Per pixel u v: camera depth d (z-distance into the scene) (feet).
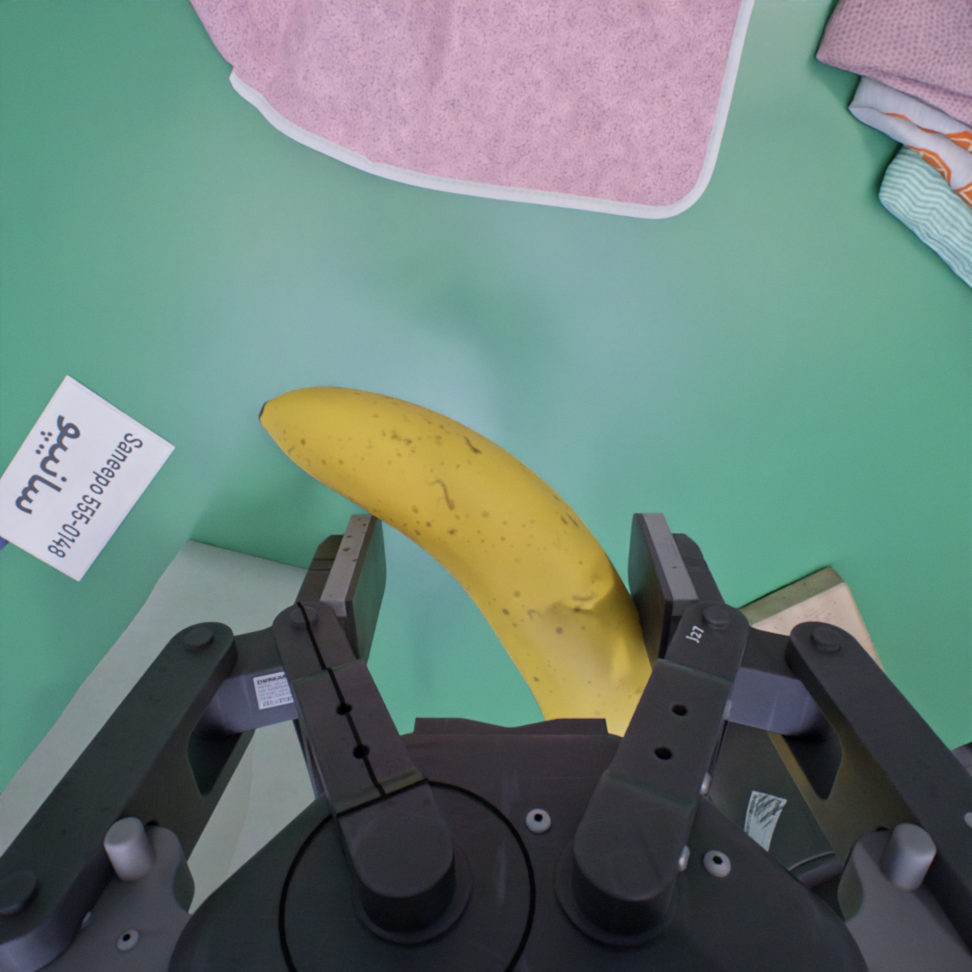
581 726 0.359
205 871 0.618
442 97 0.812
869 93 0.798
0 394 0.954
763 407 0.990
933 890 0.291
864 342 0.954
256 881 0.284
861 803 0.341
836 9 0.775
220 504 1.032
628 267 0.906
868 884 0.298
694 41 0.795
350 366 0.951
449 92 0.811
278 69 0.787
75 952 0.280
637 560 0.539
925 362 0.968
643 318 0.934
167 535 1.051
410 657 1.156
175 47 0.791
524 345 0.945
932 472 1.040
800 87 0.823
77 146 0.830
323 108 0.786
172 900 0.299
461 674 1.173
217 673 0.397
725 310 0.932
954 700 1.228
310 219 0.872
